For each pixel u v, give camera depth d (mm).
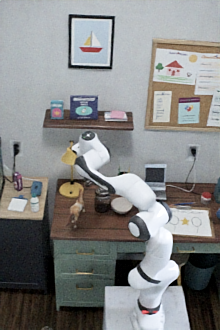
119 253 3519
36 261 3007
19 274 3091
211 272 3250
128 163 3045
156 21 2486
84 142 2192
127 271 3464
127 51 2589
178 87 2713
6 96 2741
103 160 2192
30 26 2489
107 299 2527
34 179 3063
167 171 3089
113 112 2732
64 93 2738
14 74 2658
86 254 2724
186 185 3045
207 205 2957
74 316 3111
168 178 3123
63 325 3046
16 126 2865
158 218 2051
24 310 3123
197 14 2463
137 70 2659
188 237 2716
